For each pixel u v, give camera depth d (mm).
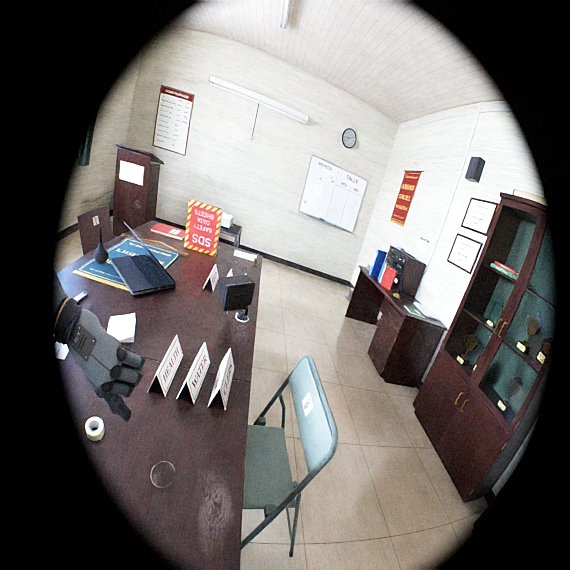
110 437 526
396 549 1211
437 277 2818
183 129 3831
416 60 2370
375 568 1098
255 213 4530
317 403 908
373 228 4716
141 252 1414
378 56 2643
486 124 2307
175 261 1491
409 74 2705
